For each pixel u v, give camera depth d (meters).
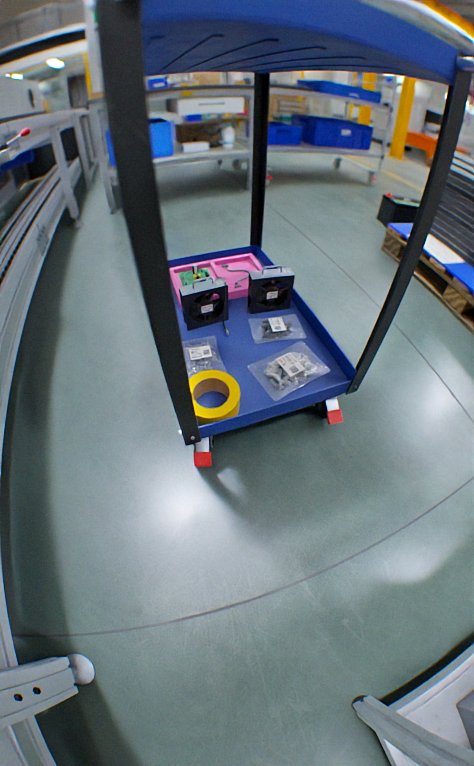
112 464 0.678
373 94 1.634
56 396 0.805
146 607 0.467
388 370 0.867
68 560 0.516
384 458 0.682
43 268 1.299
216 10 0.127
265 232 1.459
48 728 0.223
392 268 1.268
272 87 1.485
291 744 0.253
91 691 0.321
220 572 0.524
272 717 0.305
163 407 0.789
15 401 0.788
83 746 0.211
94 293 1.132
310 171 2.387
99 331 0.984
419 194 2.232
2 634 0.256
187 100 1.325
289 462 0.687
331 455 0.695
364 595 0.473
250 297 0.830
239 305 0.881
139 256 0.277
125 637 0.419
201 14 0.128
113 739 0.243
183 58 0.307
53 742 0.197
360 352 0.917
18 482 0.625
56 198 1.251
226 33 0.177
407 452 0.688
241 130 4.443
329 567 0.522
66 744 0.203
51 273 1.259
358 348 0.928
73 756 0.181
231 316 0.849
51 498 0.608
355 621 0.437
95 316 1.037
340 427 0.745
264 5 0.129
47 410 0.773
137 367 0.879
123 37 0.126
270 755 0.236
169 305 0.334
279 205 1.731
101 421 0.756
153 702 0.324
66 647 0.382
